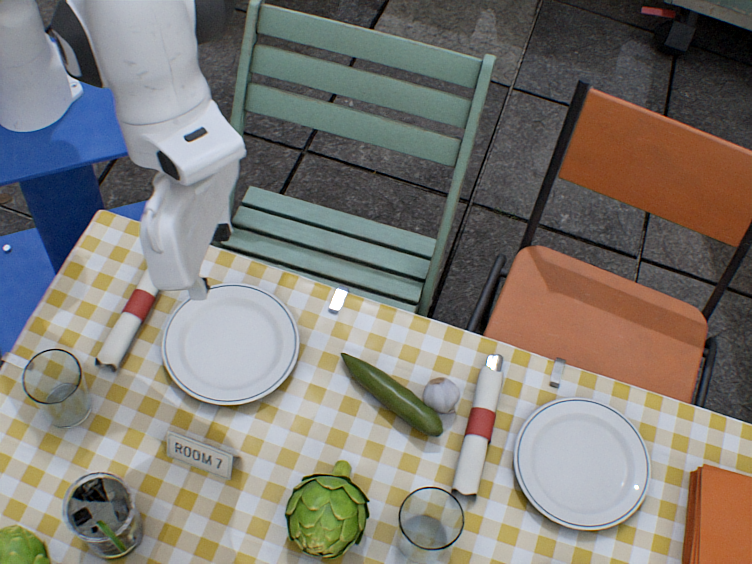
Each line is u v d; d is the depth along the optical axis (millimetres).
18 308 2034
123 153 1464
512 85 2584
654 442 1178
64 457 1100
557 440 1162
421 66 1449
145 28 695
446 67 1441
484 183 2366
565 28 2750
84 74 758
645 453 1147
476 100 1444
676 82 2660
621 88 2618
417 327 1247
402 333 1242
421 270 1655
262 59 1503
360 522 1010
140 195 2258
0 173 1419
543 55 2668
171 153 738
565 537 1097
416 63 1449
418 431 1163
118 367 1177
